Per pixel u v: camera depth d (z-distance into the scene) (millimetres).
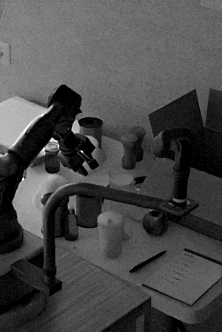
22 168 2193
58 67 3237
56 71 3251
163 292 2402
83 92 3205
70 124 2482
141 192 2627
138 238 2635
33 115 3234
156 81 2979
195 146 2817
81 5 3064
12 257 2180
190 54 2854
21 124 3171
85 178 2928
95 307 2308
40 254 2227
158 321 3389
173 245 2607
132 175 2951
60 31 3168
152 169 2642
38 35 3242
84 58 3143
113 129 3178
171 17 2848
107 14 3007
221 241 2626
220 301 2431
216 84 2833
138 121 3092
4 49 3365
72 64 3189
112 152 3084
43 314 2280
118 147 3117
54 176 2935
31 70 3329
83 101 3221
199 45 2820
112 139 3167
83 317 2273
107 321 2261
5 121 3188
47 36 3216
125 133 3150
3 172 2162
